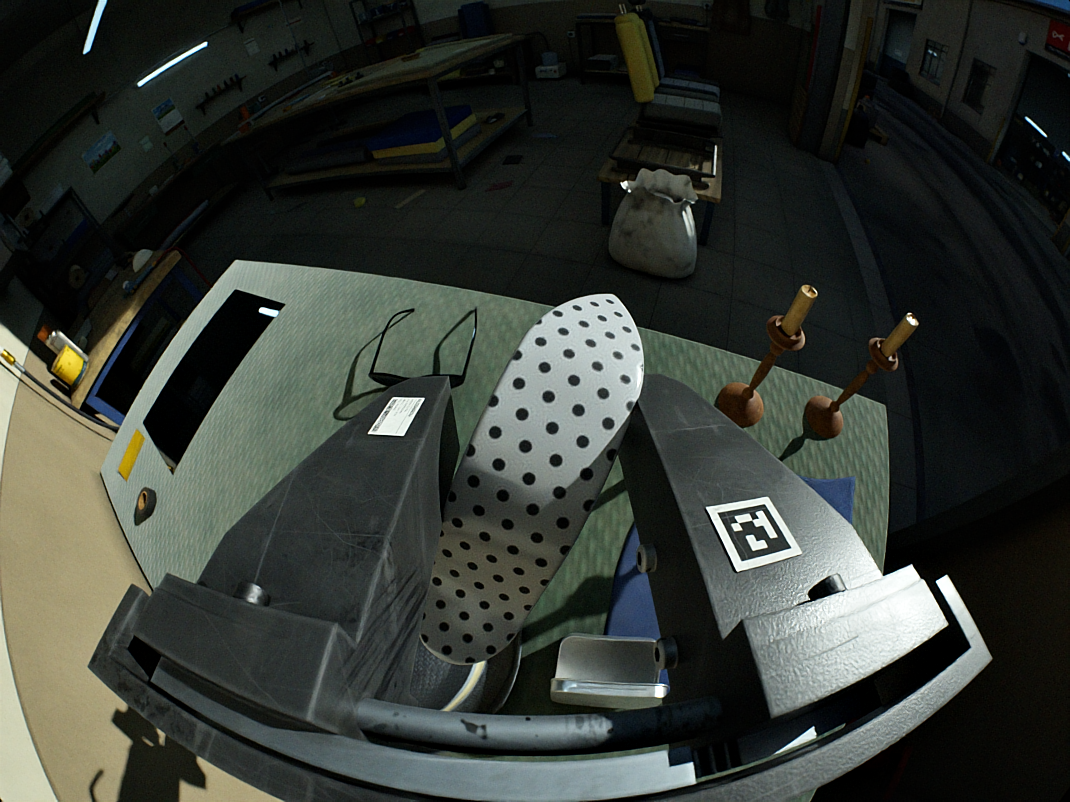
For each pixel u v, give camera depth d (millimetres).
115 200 2174
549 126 2716
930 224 1705
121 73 1340
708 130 1626
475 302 540
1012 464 779
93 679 117
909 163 2309
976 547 443
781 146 2316
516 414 84
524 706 276
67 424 503
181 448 490
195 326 677
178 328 1825
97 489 446
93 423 689
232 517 411
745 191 1938
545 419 84
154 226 2862
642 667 281
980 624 318
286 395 507
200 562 378
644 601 315
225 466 457
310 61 3784
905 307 1345
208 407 527
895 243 1604
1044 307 1102
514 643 305
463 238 1944
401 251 1976
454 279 1771
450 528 88
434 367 489
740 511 55
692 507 58
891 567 790
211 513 418
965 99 2897
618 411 85
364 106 4599
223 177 3553
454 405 455
